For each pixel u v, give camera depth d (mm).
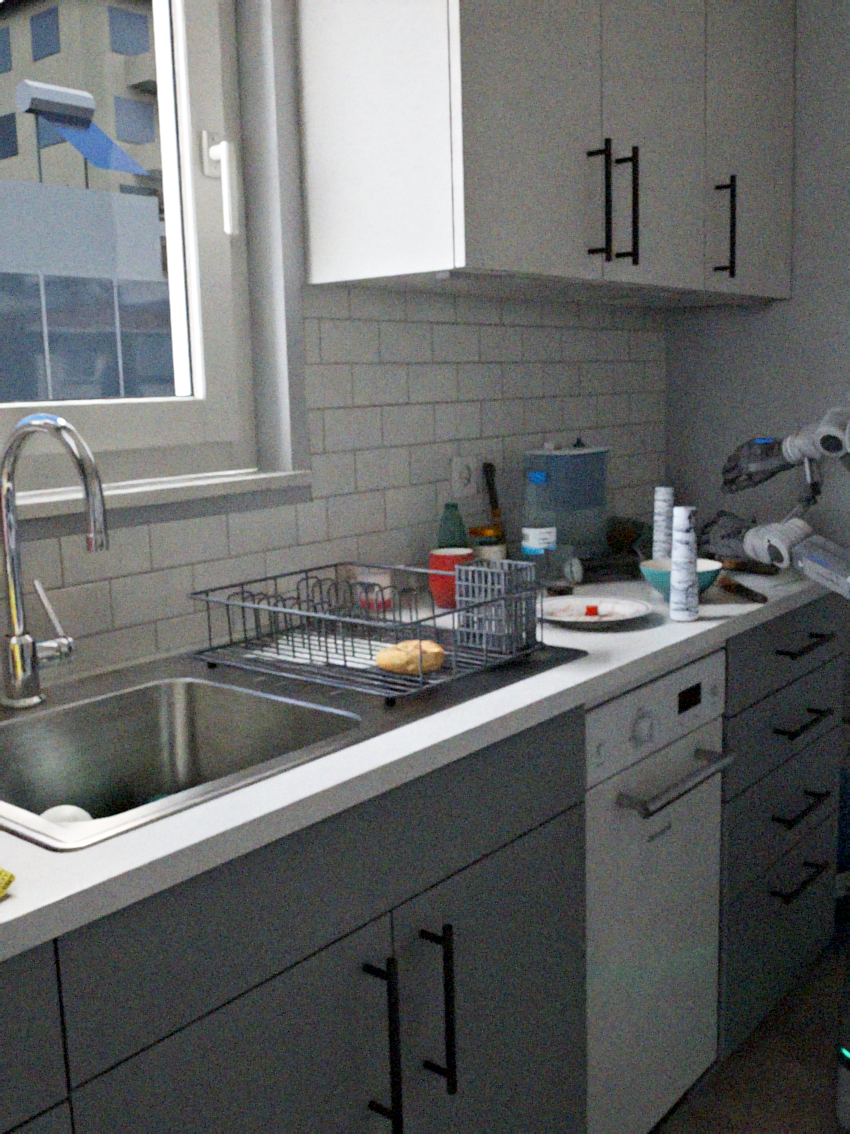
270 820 1034
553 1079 1509
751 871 1989
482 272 1752
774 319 2650
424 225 1693
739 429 2743
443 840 1276
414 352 2086
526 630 1557
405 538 2107
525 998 1438
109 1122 942
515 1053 1430
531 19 1741
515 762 1377
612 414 2658
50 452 1593
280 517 1856
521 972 1426
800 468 2660
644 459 2795
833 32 2474
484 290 2100
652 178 2069
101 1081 933
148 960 962
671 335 2821
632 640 1662
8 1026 861
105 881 897
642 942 1699
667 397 2852
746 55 2335
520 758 1385
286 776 1124
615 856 1611
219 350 1815
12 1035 864
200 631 1743
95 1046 926
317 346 1891
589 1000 1585
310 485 1909
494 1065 1394
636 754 1627
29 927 846
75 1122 916
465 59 1624
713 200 2267
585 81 1872
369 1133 1213
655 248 2098
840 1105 1880
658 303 2611
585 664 1530
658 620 1793
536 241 1797
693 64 2159
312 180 1823
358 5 1714
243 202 1853
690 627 1736
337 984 1154
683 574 1762
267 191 1821
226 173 1734
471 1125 1365
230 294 1823
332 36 1755
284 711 1399
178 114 1744
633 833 1648
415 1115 1275
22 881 897
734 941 1955
